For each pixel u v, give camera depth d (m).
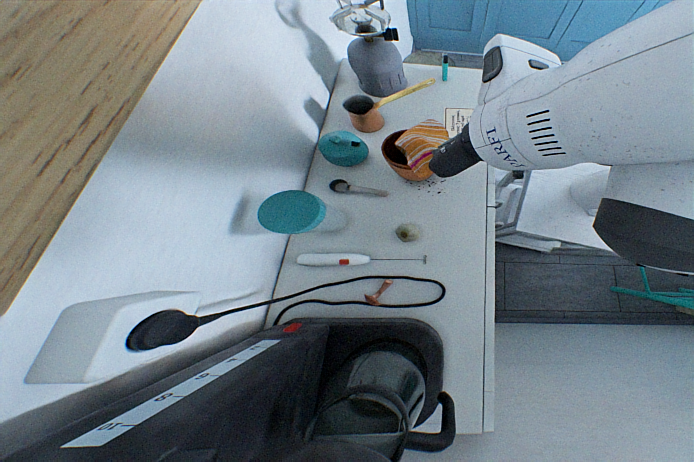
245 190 0.350
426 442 0.248
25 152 0.078
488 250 0.480
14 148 0.076
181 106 0.258
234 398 0.200
